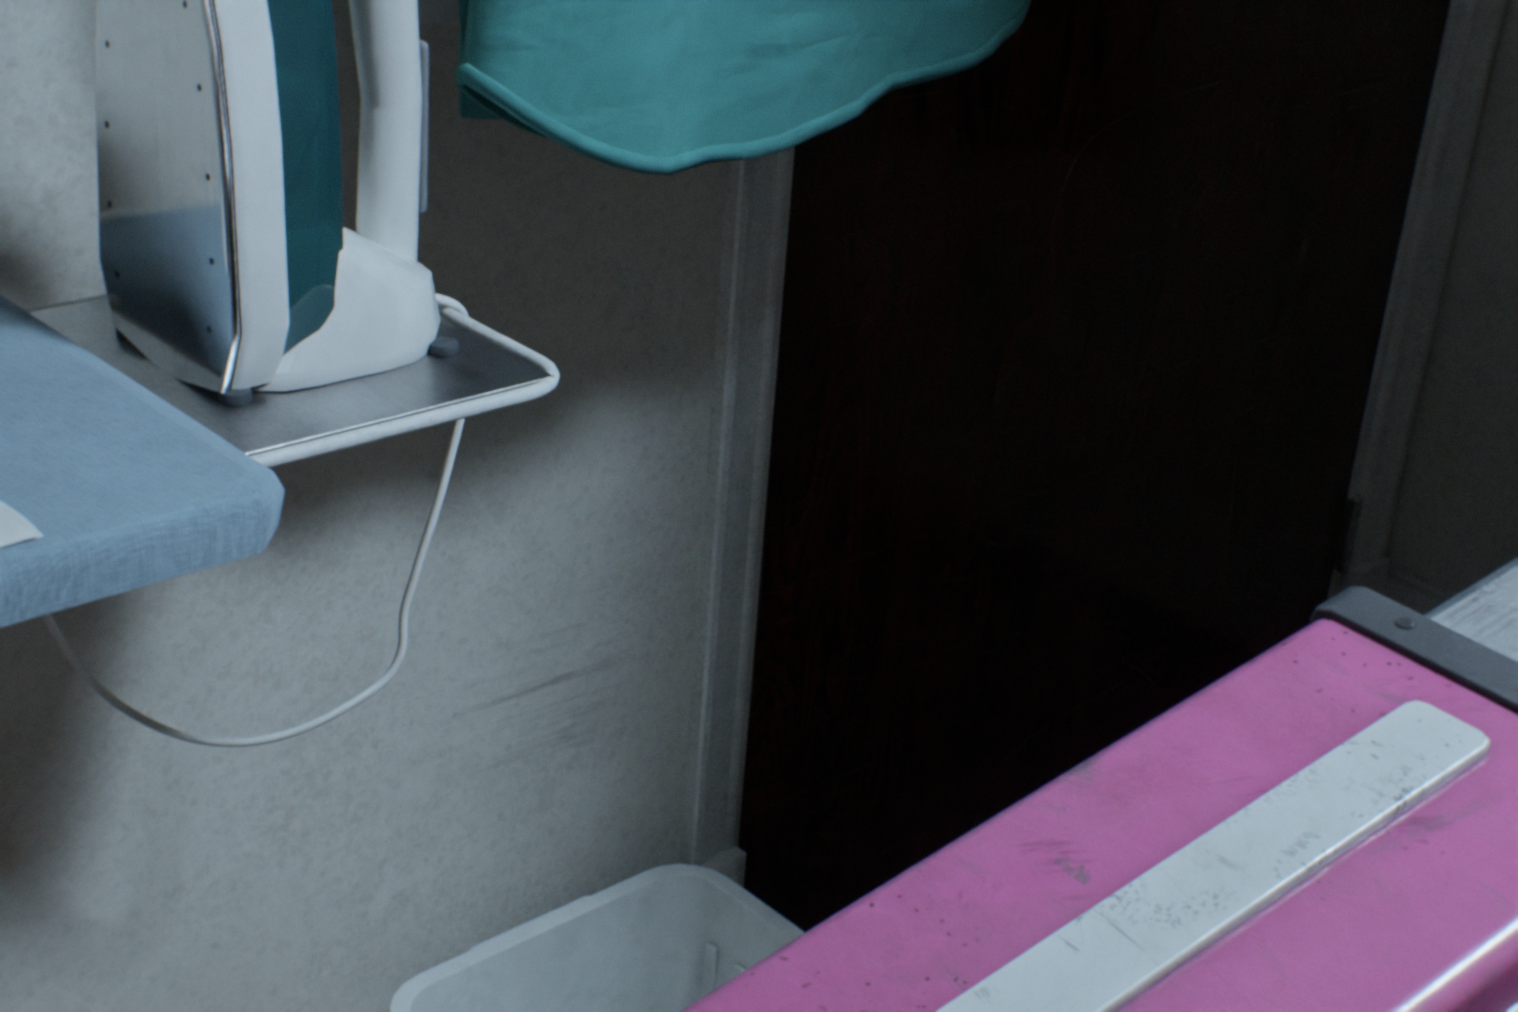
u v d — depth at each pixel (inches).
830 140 66.96
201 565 36.51
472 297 59.46
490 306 60.00
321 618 59.82
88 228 51.11
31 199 49.93
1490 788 19.21
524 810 68.00
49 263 50.76
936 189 71.14
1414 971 17.41
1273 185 84.51
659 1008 71.95
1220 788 19.42
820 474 72.18
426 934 66.97
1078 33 73.28
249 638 58.40
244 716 59.22
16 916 56.55
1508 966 17.66
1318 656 20.98
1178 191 80.39
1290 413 91.43
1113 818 19.16
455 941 67.96
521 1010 67.68
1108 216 78.02
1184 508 88.41
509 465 62.52
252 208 40.32
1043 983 17.36
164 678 57.00
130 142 41.94
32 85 49.02
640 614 68.48
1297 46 82.28
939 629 79.84
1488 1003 17.65
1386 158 89.40
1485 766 19.47
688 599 69.77
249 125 39.82
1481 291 94.88
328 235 42.55
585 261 61.78
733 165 64.03
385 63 43.40
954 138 70.86
